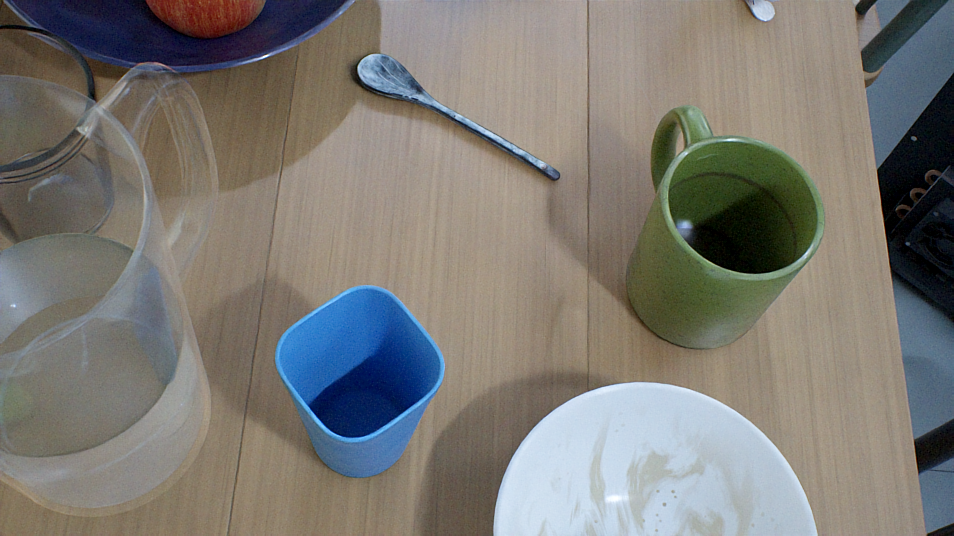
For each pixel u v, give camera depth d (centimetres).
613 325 61.6
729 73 70.2
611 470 55.4
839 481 58.9
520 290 62.0
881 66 108.8
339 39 68.4
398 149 65.3
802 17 72.8
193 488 55.4
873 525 58.0
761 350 61.8
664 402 53.6
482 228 63.5
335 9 63.3
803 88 70.2
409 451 57.3
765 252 61.3
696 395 53.2
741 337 62.1
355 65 67.6
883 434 60.3
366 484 56.3
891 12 173.7
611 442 54.6
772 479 52.5
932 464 85.2
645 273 58.4
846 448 59.7
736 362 61.4
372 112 66.3
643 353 61.0
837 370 61.7
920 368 146.7
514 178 65.2
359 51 68.1
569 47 69.9
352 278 61.3
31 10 61.6
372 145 65.2
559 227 64.0
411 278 61.7
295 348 50.3
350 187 63.8
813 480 58.8
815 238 54.2
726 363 61.3
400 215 63.4
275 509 55.3
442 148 65.6
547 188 65.1
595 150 66.6
